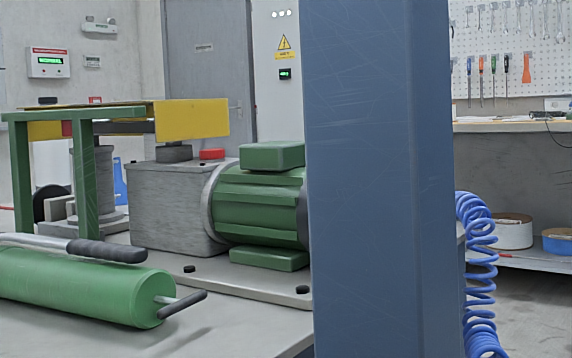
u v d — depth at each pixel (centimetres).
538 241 302.1
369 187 36.6
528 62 309.0
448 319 39.0
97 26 460.2
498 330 235.6
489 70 325.2
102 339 49.5
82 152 73.6
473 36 329.2
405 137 35.0
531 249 287.1
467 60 326.8
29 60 413.5
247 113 428.0
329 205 38.4
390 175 35.7
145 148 504.4
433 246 36.9
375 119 36.1
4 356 46.8
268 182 64.7
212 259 69.7
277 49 354.1
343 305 38.3
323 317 39.2
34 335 51.0
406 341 35.8
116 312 50.3
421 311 35.3
